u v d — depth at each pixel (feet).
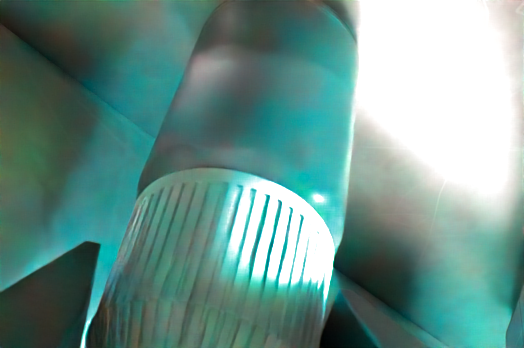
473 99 0.354
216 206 0.232
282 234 0.228
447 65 0.347
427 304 0.444
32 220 0.318
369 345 0.187
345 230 0.425
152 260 0.219
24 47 0.393
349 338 0.203
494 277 0.417
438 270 0.425
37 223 0.319
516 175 0.372
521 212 0.385
